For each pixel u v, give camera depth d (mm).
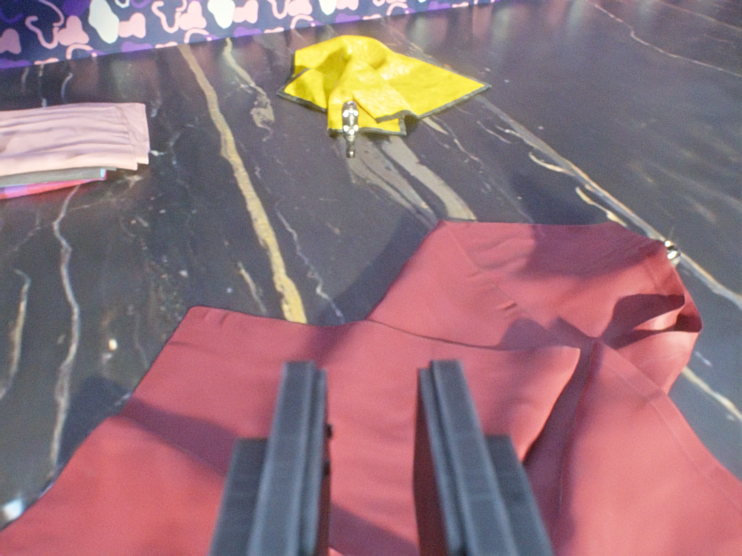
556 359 349
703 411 343
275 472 72
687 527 289
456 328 390
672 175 542
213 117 637
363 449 317
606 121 625
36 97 679
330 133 604
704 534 286
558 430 332
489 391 345
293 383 88
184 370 366
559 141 592
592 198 514
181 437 330
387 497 297
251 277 436
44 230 482
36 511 297
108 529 288
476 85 692
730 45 794
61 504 299
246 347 381
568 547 256
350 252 458
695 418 340
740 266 443
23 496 305
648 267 375
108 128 577
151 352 381
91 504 296
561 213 497
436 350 372
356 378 348
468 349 373
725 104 655
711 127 614
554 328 392
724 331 392
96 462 306
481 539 63
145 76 724
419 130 612
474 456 74
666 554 279
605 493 284
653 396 330
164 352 379
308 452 77
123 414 342
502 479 81
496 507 67
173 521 282
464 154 573
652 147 582
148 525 285
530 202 509
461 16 892
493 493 69
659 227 481
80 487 302
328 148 584
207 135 606
